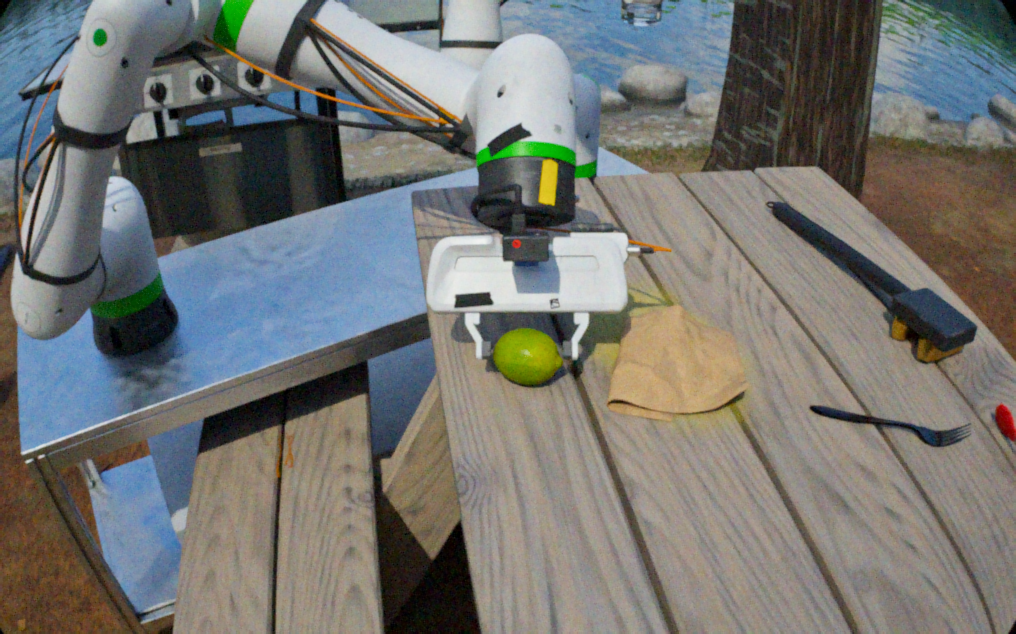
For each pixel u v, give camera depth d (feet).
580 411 2.451
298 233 4.566
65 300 2.761
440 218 3.572
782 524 2.029
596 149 4.643
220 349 3.589
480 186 2.487
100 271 3.060
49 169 2.319
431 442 3.538
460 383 2.571
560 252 2.464
